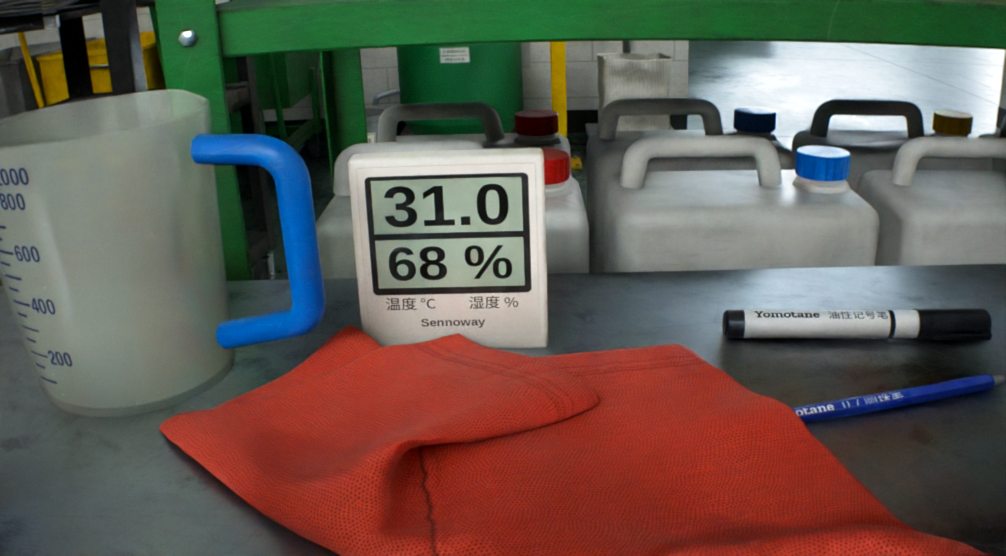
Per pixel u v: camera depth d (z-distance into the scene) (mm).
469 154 399
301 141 3812
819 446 326
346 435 340
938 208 605
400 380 373
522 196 401
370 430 336
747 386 381
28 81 3640
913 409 353
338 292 498
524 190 400
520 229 405
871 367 391
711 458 324
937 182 661
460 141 646
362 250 411
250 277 549
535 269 411
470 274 412
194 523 298
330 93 934
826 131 844
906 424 343
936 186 651
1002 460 312
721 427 338
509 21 484
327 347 410
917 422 343
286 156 336
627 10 480
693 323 444
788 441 328
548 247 615
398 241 408
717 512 294
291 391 381
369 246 410
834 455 321
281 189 340
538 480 304
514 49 3776
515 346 424
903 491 300
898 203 631
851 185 819
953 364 389
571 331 441
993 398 357
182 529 294
